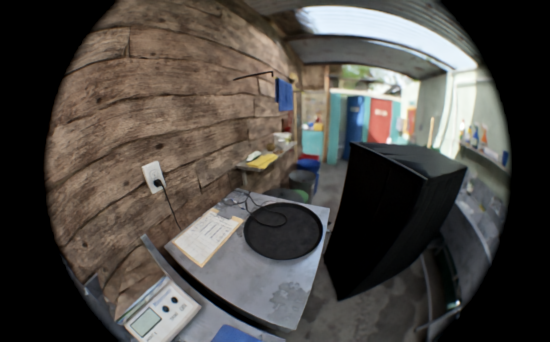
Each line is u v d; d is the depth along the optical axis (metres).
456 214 0.415
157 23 0.210
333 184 2.677
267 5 0.628
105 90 0.167
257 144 1.266
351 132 3.443
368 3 0.365
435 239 0.788
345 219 0.800
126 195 0.338
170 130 0.505
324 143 3.624
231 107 0.869
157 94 0.402
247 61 0.897
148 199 0.439
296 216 0.665
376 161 0.521
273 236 0.551
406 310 0.403
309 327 0.583
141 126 0.372
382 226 0.467
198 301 0.260
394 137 2.712
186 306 0.200
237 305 0.276
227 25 0.584
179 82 0.480
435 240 0.776
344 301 0.750
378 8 0.364
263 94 1.210
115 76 0.186
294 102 1.892
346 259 0.734
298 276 0.379
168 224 0.543
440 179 0.291
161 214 0.503
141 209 0.405
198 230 0.556
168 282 0.225
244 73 0.903
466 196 0.447
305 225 0.605
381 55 1.200
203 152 0.729
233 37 0.674
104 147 0.228
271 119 1.453
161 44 0.305
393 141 2.759
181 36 0.371
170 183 0.551
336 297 0.796
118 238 0.269
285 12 0.881
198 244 0.481
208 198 0.810
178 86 0.485
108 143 0.242
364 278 0.511
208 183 0.788
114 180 0.283
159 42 0.289
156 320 0.109
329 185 2.648
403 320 0.325
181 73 0.477
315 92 4.871
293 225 0.609
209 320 0.208
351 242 0.705
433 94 1.041
